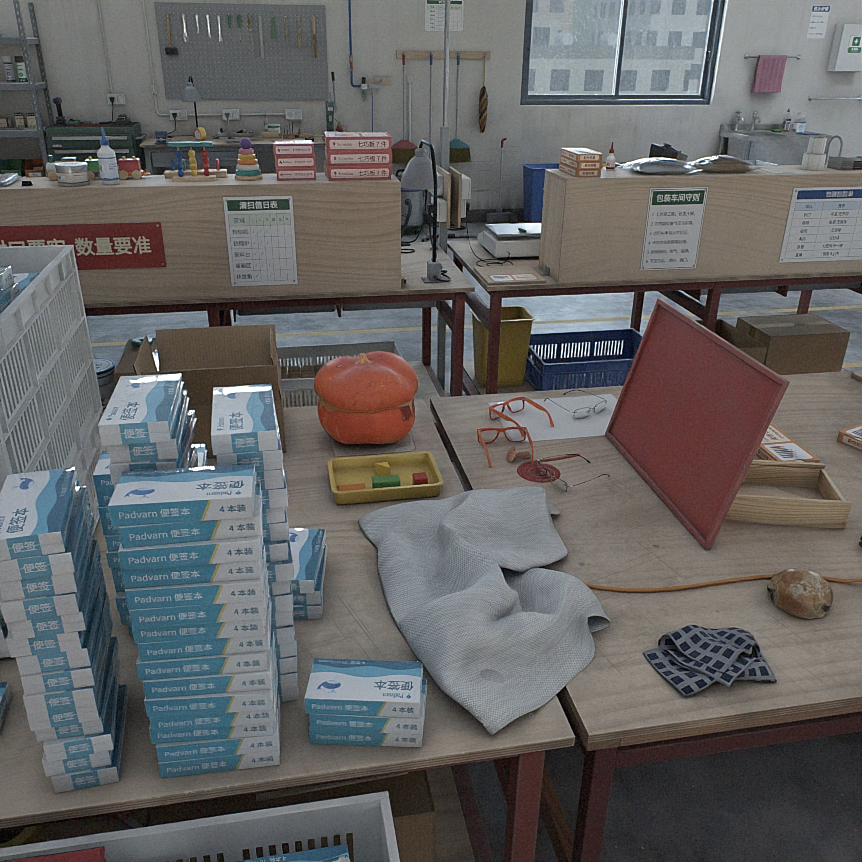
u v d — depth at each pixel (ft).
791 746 6.851
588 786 4.699
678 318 5.919
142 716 3.831
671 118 26.459
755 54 26.070
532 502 5.250
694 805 6.308
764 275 10.964
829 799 6.372
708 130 26.859
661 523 5.426
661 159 10.380
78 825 5.376
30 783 3.480
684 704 3.937
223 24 22.891
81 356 5.344
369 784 4.631
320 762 3.597
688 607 4.617
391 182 9.537
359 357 6.251
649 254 10.527
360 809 3.583
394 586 4.652
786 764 6.678
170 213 9.231
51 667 3.180
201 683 3.307
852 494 5.804
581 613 4.438
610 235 10.324
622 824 6.148
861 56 26.272
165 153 22.074
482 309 11.267
